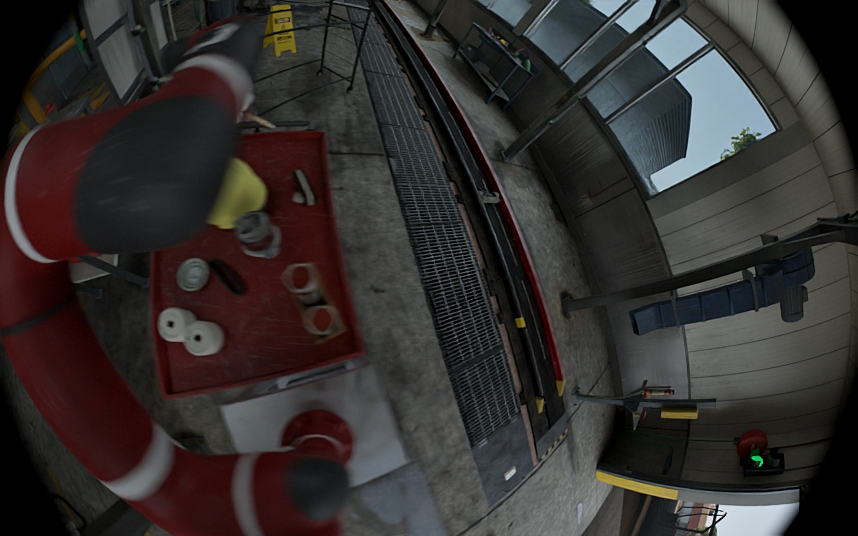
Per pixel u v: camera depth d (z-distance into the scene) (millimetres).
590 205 2647
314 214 628
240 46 118
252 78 147
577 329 2337
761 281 498
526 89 2967
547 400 1751
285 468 180
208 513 89
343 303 595
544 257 2389
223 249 473
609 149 2180
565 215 3003
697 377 1428
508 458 1423
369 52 2281
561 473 1614
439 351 1462
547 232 2601
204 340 354
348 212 1463
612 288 2549
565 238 2819
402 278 1504
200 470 124
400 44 2578
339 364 1033
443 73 2922
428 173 1942
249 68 136
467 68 3546
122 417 62
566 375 2016
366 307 1333
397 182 1762
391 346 1329
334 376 525
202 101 80
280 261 545
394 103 2071
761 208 676
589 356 2335
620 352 2476
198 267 421
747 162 702
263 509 125
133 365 555
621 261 2384
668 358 1825
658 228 1866
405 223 1650
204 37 87
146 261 736
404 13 3747
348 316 591
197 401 718
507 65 3086
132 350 575
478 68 3124
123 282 620
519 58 2703
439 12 2856
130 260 670
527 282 2057
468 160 2235
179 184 75
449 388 1409
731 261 773
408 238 1620
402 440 1160
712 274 931
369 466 474
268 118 1356
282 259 549
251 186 463
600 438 2072
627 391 2340
